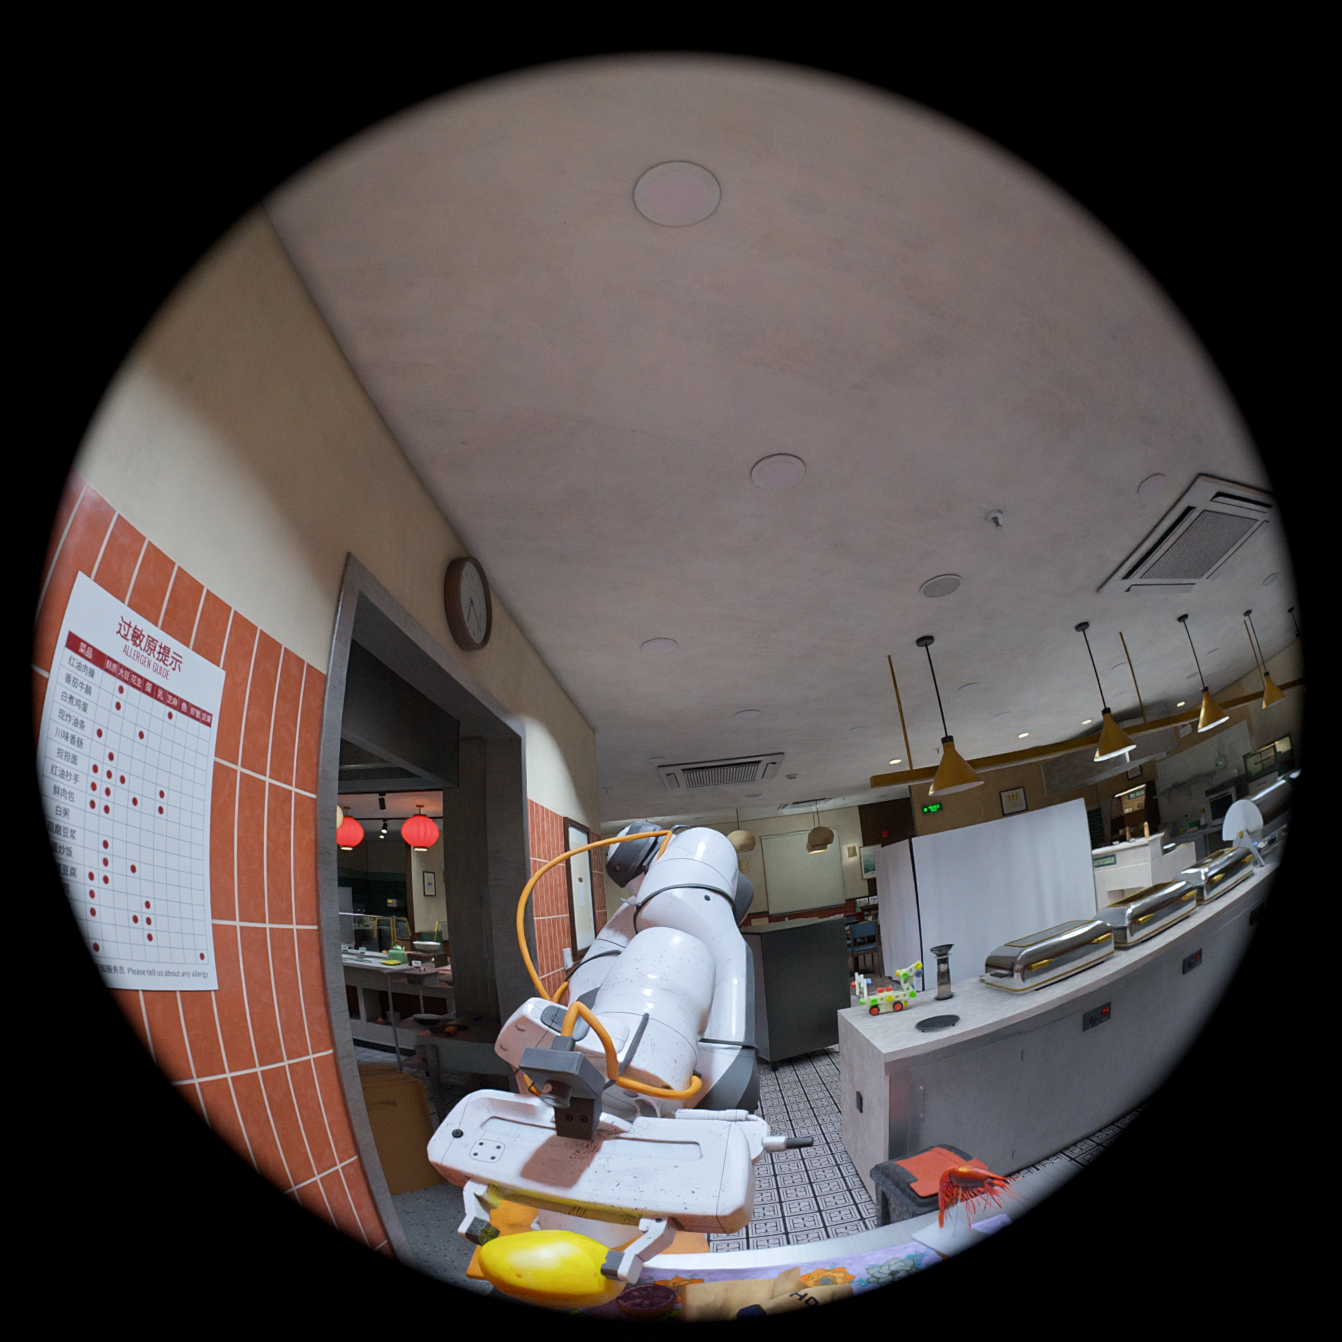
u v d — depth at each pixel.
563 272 0.815
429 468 1.261
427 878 8.784
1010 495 1.490
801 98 0.468
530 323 0.918
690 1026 0.358
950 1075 1.488
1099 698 3.984
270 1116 0.441
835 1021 3.886
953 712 3.782
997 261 0.735
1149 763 6.331
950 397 1.134
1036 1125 1.339
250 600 0.666
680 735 3.638
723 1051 0.430
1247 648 3.159
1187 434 1.066
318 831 0.776
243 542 0.644
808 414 1.215
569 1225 0.523
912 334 0.964
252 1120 0.402
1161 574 1.862
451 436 1.175
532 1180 0.222
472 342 0.935
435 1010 4.443
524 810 1.887
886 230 0.721
